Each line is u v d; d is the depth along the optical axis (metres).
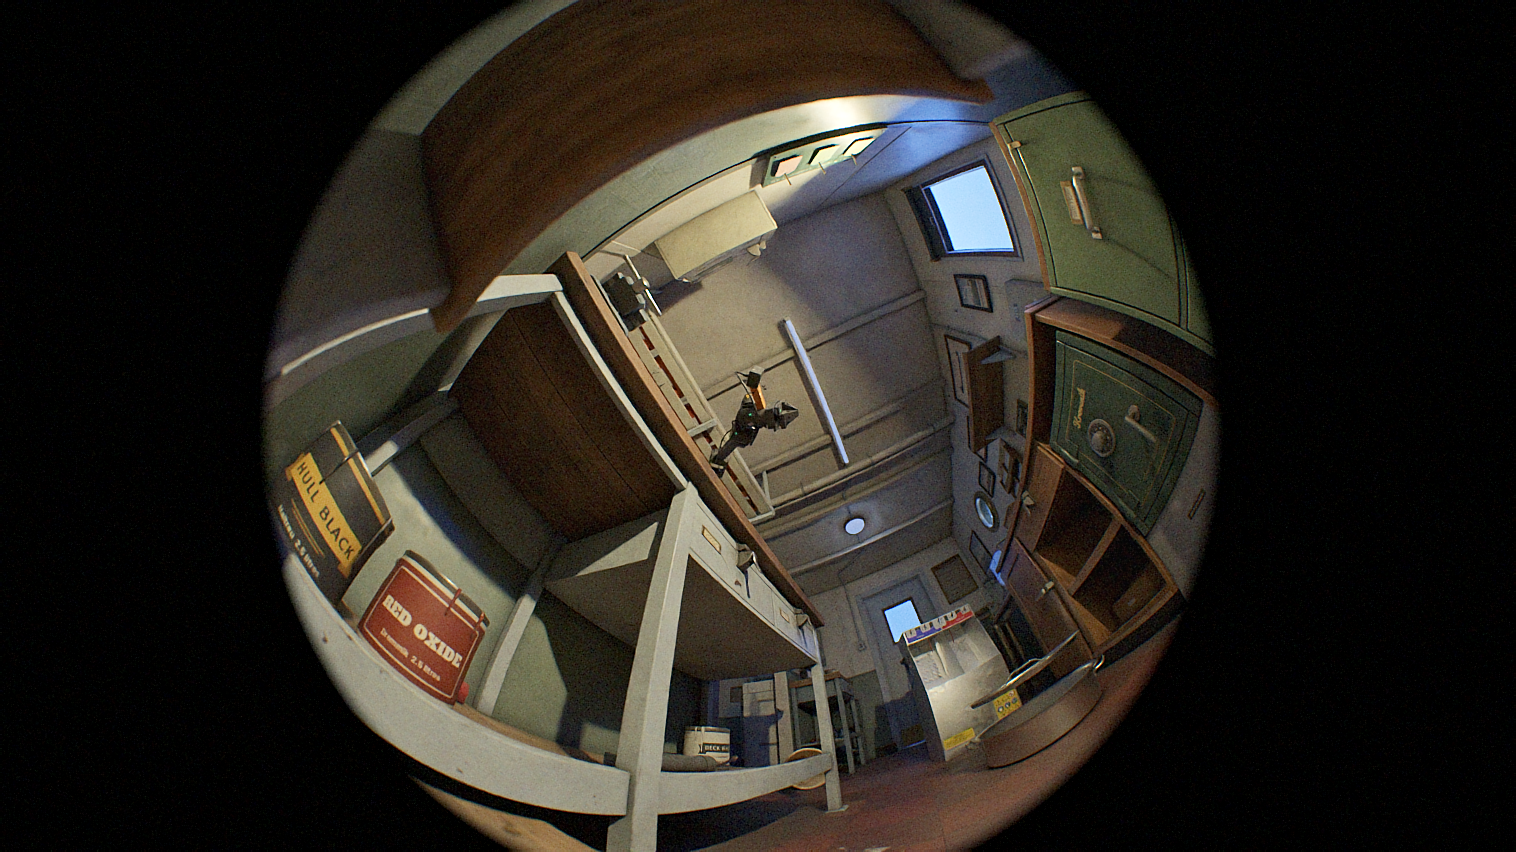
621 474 0.652
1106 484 0.331
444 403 0.502
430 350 0.342
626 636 0.724
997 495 1.637
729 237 0.759
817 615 0.998
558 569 0.624
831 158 0.561
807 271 1.675
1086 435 0.403
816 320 1.824
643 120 0.068
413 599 0.134
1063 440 0.512
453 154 0.051
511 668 0.387
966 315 1.326
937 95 0.055
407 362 0.288
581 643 0.631
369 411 0.238
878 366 1.963
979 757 0.256
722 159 0.421
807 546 2.815
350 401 0.162
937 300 1.556
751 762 1.150
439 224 0.072
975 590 2.140
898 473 2.408
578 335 0.464
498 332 0.483
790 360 1.952
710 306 1.782
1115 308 0.164
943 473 2.435
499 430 0.596
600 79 0.052
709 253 0.782
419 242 0.063
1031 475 0.718
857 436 2.227
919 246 1.405
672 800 0.131
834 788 0.368
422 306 0.078
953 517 2.696
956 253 1.108
